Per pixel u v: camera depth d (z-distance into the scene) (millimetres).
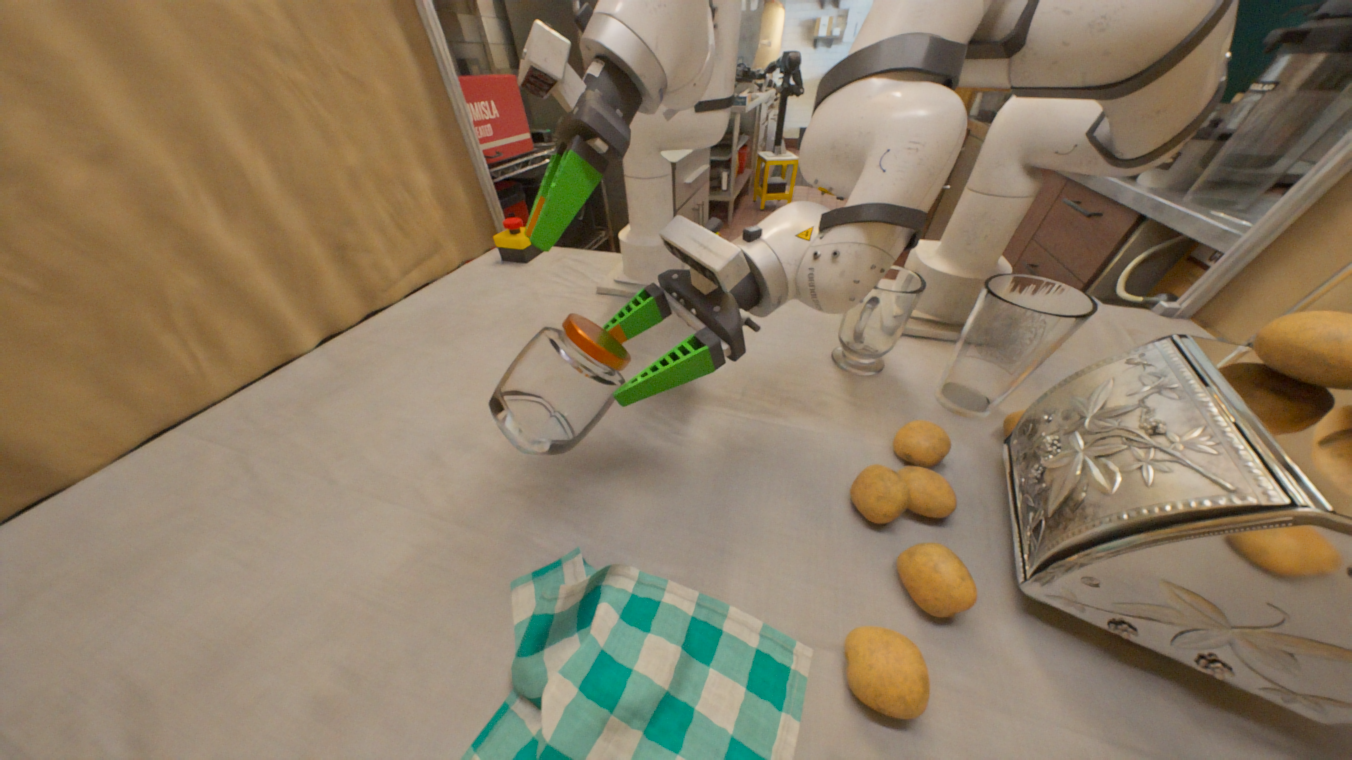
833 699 243
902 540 322
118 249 387
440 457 402
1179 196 902
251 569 315
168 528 345
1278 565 174
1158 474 207
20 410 351
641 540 327
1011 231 482
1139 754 221
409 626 280
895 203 260
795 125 6215
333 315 587
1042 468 281
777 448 401
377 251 629
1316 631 182
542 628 240
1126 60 245
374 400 473
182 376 446
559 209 312
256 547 329
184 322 440
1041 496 271
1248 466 182
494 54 1494
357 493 369
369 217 611
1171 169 933
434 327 605
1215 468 190
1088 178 1126
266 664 264
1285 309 477
